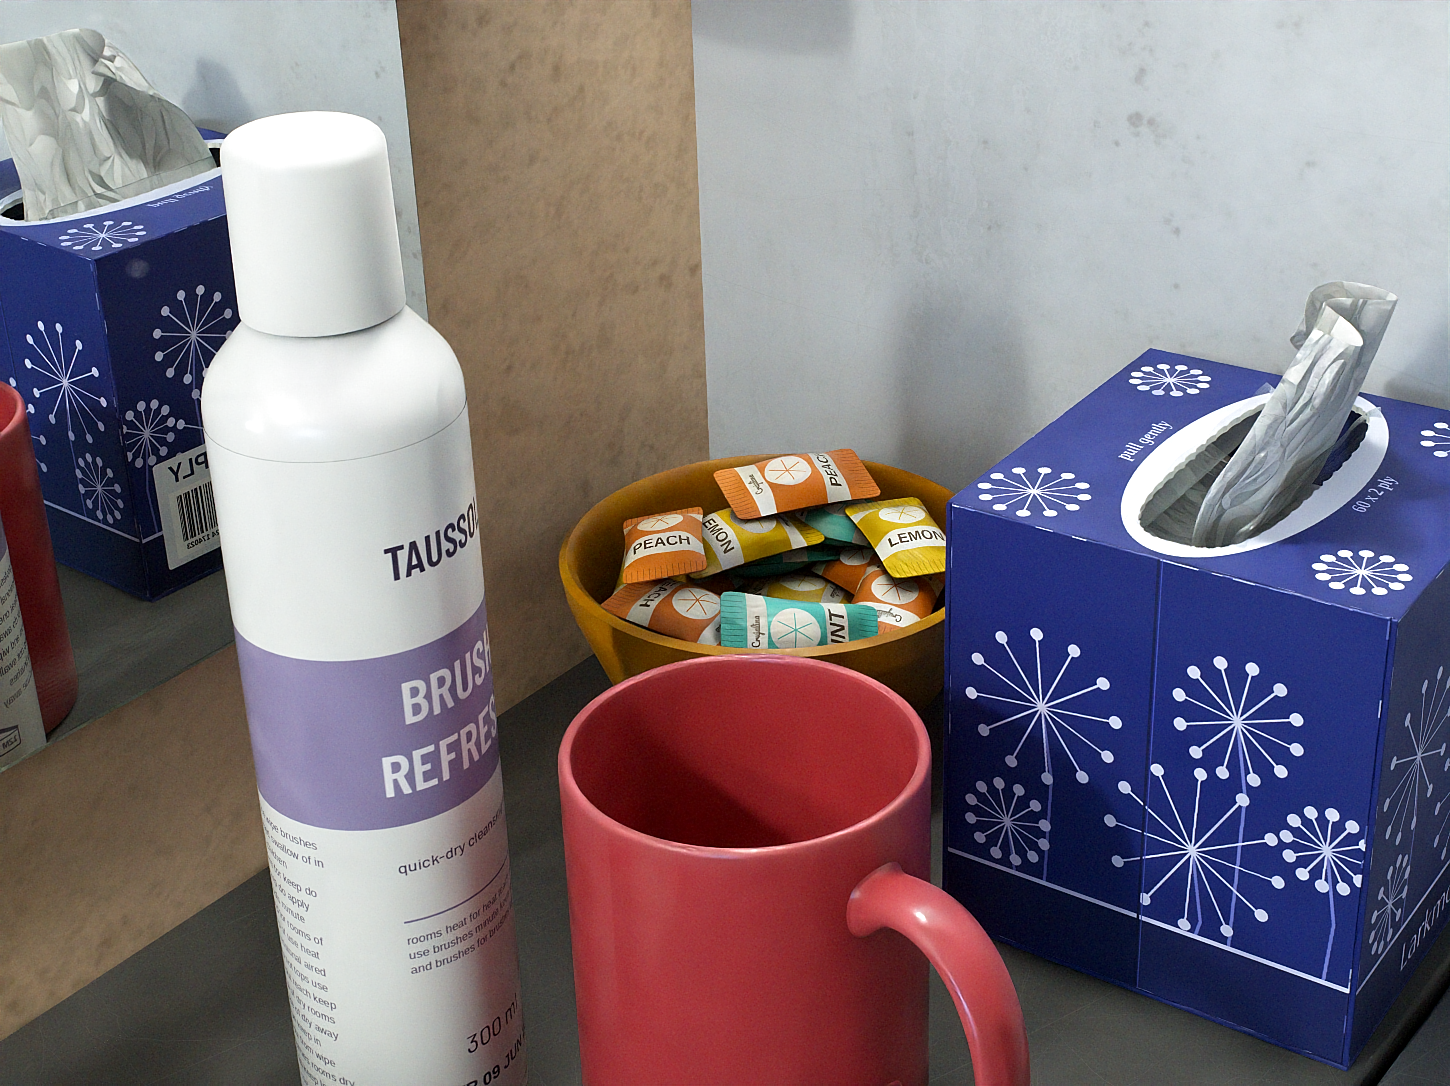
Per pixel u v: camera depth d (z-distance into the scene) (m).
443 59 0.610
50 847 0.569
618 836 0.469
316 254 0.435
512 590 0.691
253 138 0.436
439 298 0.632
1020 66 0.628
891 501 0.686
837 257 0.692
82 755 0.569
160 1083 0.551
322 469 0.443
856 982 0.483
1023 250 0.651
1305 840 0.521
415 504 0.454
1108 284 0.638
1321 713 0.505
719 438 0.752
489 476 0.669
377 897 0.490
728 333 0.731
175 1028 0.569
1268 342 0.615
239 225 0.437
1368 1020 0.545
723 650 0.605
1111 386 0.599
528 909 0.608
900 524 0.660
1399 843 0.530
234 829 0.620
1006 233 0.652
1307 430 0.514
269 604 0.461
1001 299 0.662
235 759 0.613
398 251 0.451
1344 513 0.530
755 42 0.680
